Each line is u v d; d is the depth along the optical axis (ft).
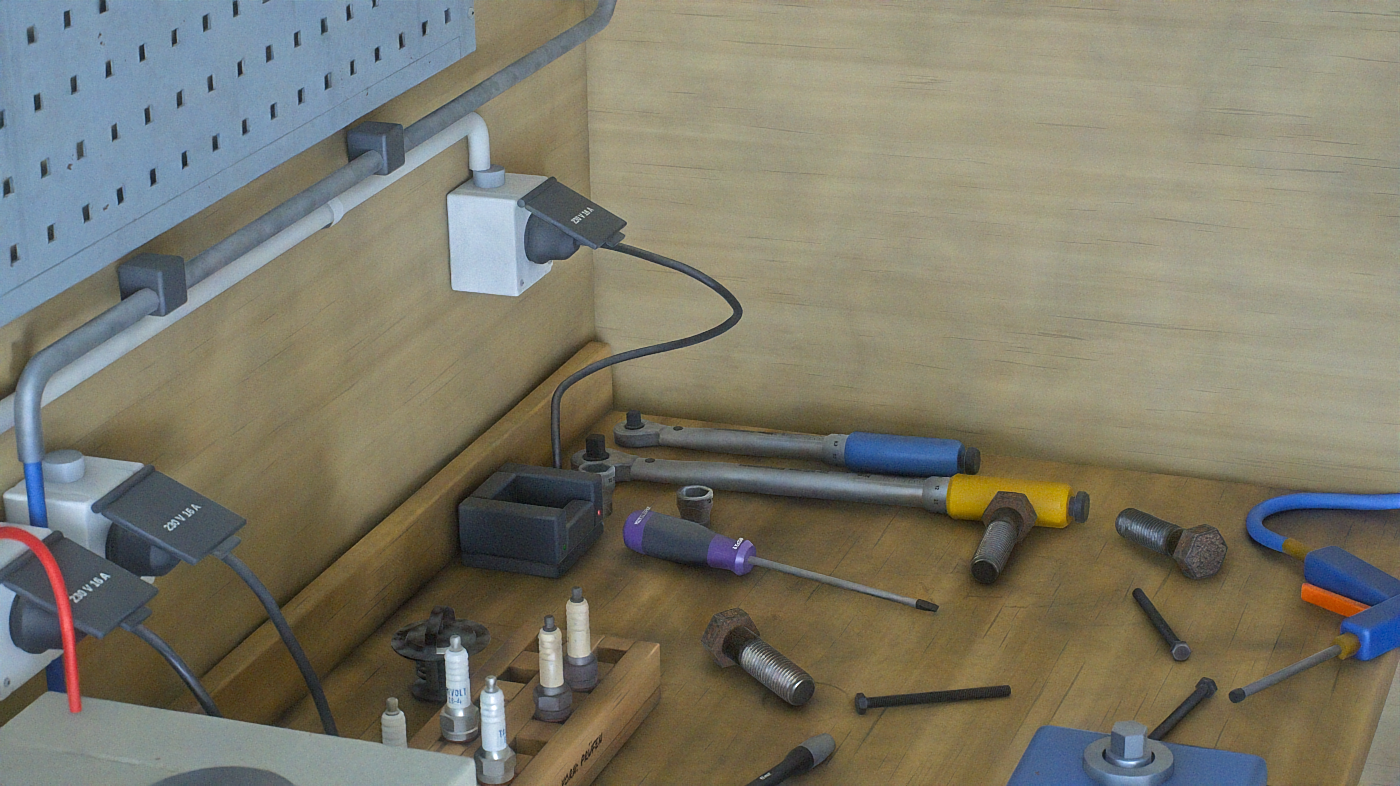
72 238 5.557
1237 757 5.716
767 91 7.856
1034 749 5.763
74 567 5.269
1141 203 7.603
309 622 6.562
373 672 6.696
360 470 6.960
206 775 4.855
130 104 5.702
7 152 5.321
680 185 8.039
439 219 7.228
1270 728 6.357
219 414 6.284
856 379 8.055
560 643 6.117
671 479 7.644
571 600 6.235
